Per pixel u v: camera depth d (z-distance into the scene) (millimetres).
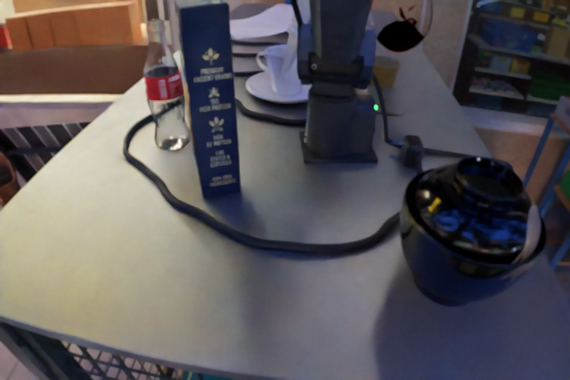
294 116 587
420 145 453
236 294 311
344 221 390
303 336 280
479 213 236
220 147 381
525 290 311
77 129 1099
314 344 274
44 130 1087
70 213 388
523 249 230
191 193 423
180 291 311
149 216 389
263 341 275
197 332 279
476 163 276
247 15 1253
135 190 425
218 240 363
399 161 487
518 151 1784
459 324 285
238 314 295
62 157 483
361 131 471
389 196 425
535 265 335
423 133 554
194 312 294
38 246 344
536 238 237
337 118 447
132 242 356
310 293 314
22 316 275
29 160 1218
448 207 247
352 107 448
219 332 280
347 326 287
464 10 1419
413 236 264
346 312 298
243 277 327
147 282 317
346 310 300
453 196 251
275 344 273
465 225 236
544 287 312
